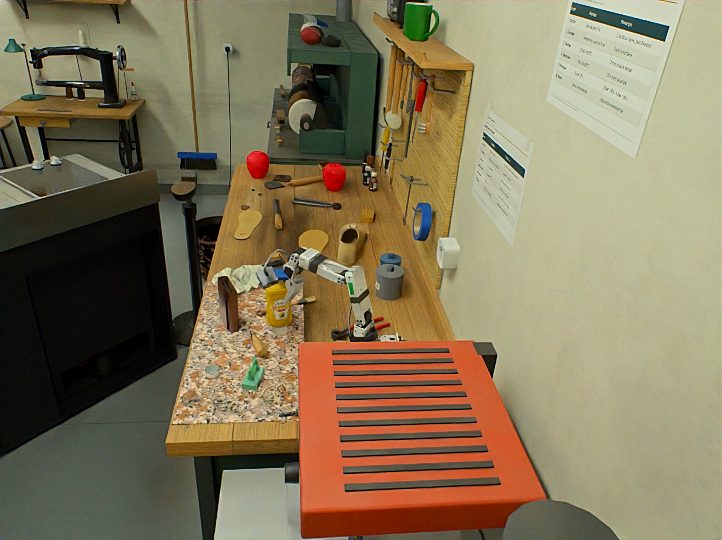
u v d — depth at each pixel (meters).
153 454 2.325
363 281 1.401
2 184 2.341
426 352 1.058
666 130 0.669
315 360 1.020
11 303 2.074
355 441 0.858
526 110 1.069
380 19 1.992
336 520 0.762
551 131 0.966
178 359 2.857
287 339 1.562
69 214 2.123
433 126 1.698
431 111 1.723
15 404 2.224
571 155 0.896
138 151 4.396
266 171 2.601
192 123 4.426
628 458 0.743
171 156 4.534
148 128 4.409
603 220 0.804
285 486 1.214
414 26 1.624
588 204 0.845
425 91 1.679
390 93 2.231
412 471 0.815
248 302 1.710
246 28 4.137
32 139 4.357
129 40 4.094
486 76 1.289
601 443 0.808
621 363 0.759
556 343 0.945
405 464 0.822
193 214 2.749
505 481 0.810
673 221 0.656
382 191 2.573
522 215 1.086
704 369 0.607
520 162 1.094
